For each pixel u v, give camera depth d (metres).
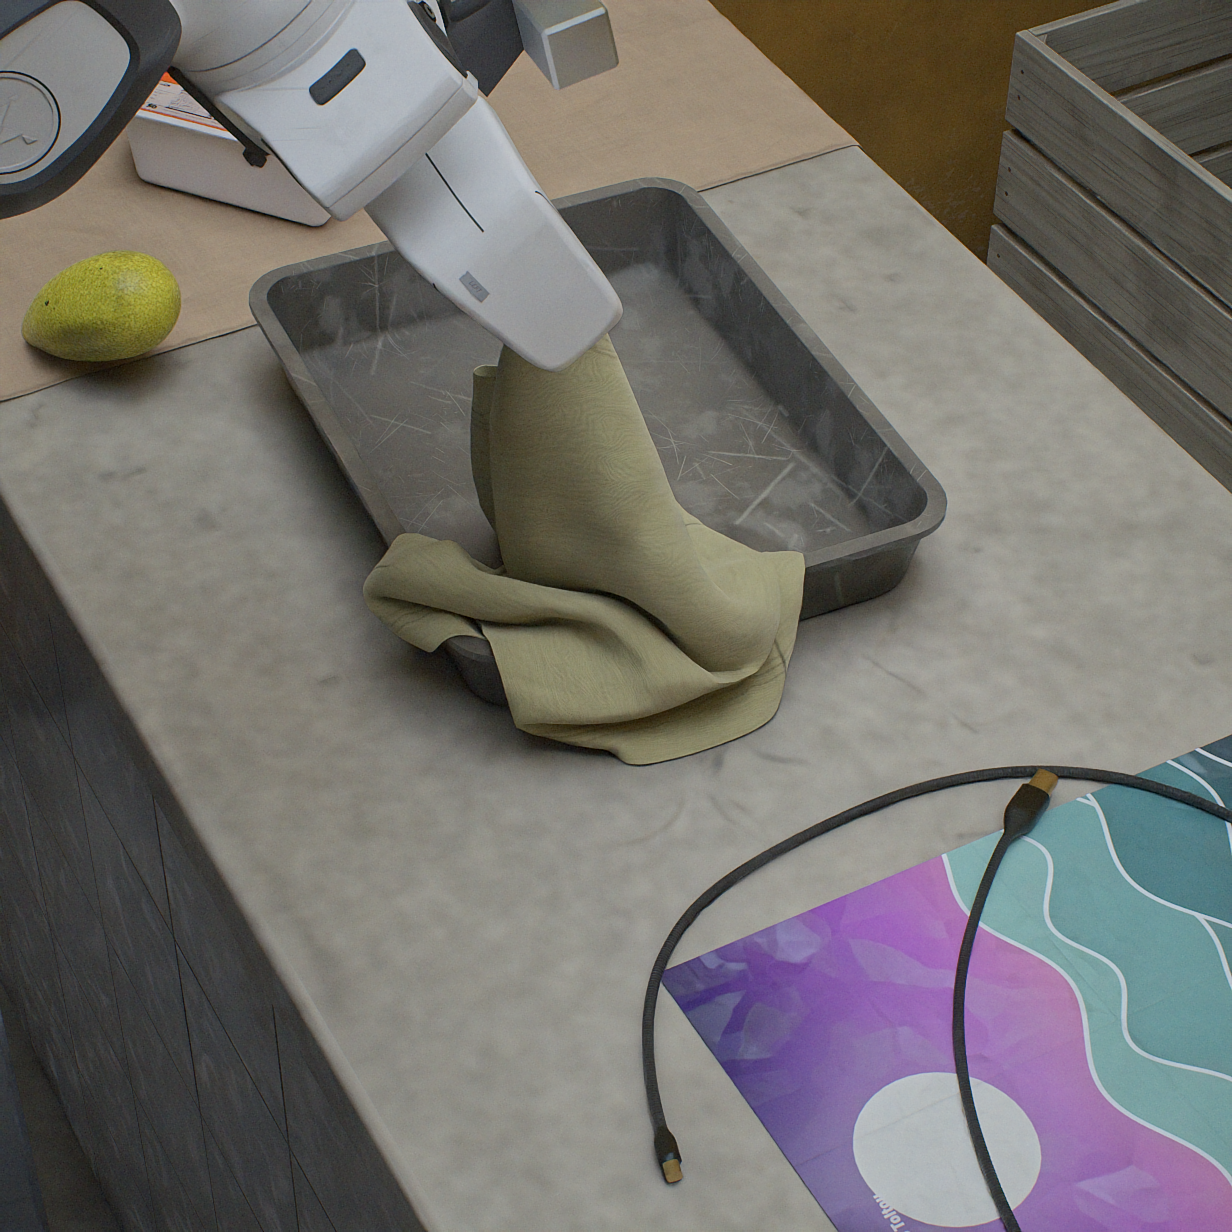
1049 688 1.213
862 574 1.228
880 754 1.182
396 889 1.122
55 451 1.323
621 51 1.591
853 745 1.185
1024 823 1.138
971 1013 1.078
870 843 1.144
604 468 1.107
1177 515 1.299
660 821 1.152
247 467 1.316
